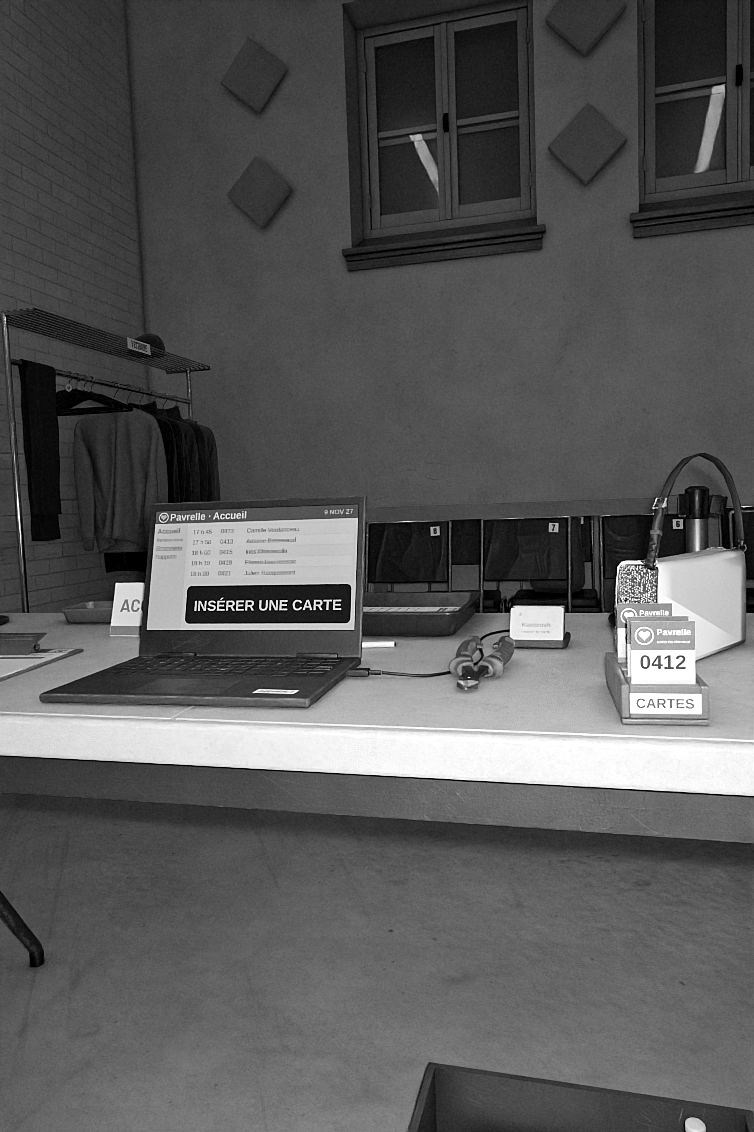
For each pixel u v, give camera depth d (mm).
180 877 2077
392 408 4525
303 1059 1381
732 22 4166
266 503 1085
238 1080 1336
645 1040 1397
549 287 4254
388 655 1081
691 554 1015
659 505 897
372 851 2188
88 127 4357
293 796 795
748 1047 1372
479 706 799
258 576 1066
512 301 4309
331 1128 1227
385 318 4492
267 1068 1362
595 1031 1425
